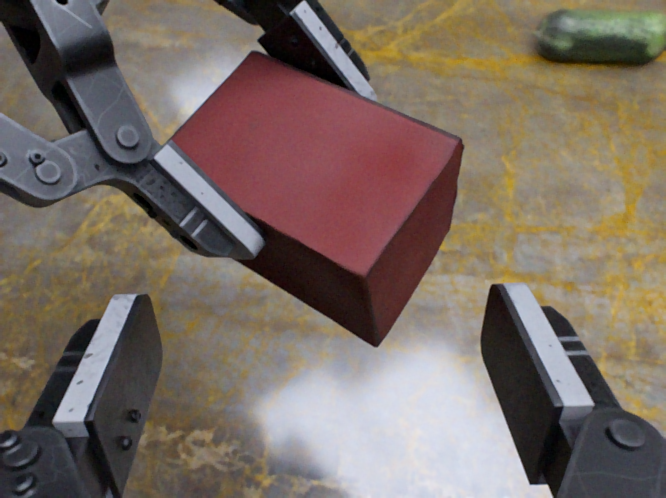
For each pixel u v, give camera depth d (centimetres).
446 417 42.8
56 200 12.5
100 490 9.7
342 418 42.6
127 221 52.2
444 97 61.6
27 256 50.0
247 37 66.7
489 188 54.8
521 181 55.3
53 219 52.2
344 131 15.4
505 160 56.8
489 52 65.7
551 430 9.5
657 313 47.7
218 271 49.4
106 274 49.1
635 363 45.3
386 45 66.2
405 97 61.5
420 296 48.3
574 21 61.1
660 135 58.8
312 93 16.2
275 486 40.0
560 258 50.6
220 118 16.3
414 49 65.9
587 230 52.2
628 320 47.3
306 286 16.8
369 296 14.2
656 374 44.8
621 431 8.4
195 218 14.3
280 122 15.8
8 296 47.9
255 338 46.1
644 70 64.3
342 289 14.9
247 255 15.2
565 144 58.0
